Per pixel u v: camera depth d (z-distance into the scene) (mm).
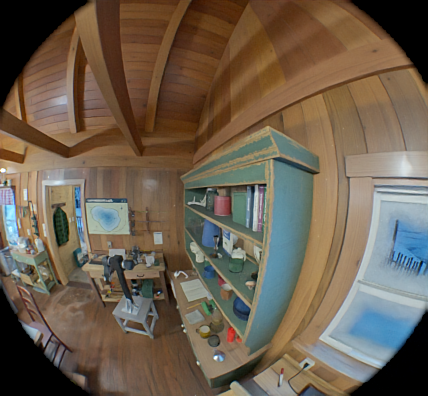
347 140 287
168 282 2032
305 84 363
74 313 581
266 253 320
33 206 673
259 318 354
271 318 402
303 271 448
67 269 1244
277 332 473
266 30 428
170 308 1506
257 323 355
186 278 1320
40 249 652
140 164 1743
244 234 429
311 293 382
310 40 228
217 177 610
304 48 286
